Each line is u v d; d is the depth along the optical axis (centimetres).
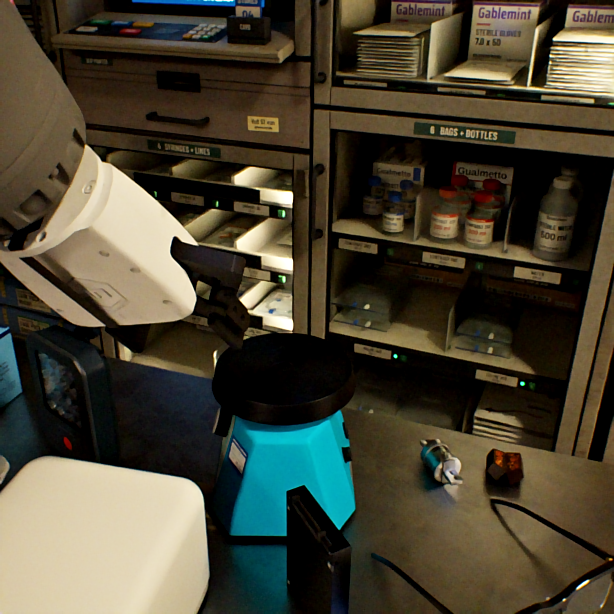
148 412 78.1
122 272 40.0
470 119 141.0
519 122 134.7
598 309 143.4
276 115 153.6
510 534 62.2
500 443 73.6
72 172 34.9
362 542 61.3
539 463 70.8
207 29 153.5
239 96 155.2
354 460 71.0
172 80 163.1
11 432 74.8
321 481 59.4
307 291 169.6
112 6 180.1
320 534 48.4
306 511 50.4
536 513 64.5
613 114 127.7
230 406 59.4
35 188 33.3
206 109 159.8
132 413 77.9
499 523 63.4
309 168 156.2
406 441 73.8
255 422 58.3
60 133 33.6
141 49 151.7
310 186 152.5
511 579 57.8
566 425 157.0
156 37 153.3
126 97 166.8
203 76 156.7
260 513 60.3
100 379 63.9
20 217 33.9
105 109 170.6
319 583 50.2
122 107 168.4
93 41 155.5
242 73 152.7
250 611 54.9
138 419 76.9
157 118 160.7
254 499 59.8
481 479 68.6
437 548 60.7
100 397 64.6
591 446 211.8
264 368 62.7
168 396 80.9
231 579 57.6
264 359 64.1
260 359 64.0
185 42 149.2
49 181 33.8
